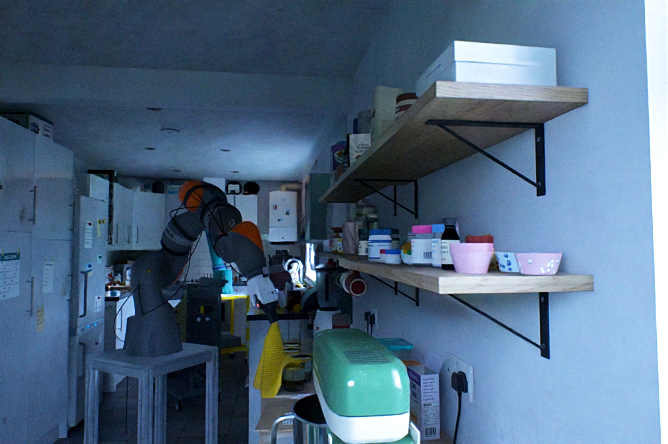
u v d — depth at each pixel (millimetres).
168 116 3571
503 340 978
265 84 2691
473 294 1122
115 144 4545
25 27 2116
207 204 1899
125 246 5915
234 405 4226
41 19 2041
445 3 1310
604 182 685
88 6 1932
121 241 5692
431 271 809
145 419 1872
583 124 731
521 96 701
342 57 2463
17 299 2830
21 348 2878
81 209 3653
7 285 2719
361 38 2238
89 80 2561
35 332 3049
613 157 667
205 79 2646
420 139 957
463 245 752
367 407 676
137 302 2079
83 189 4714
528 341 818
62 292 3444
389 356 751
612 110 670
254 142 4475
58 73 2541
